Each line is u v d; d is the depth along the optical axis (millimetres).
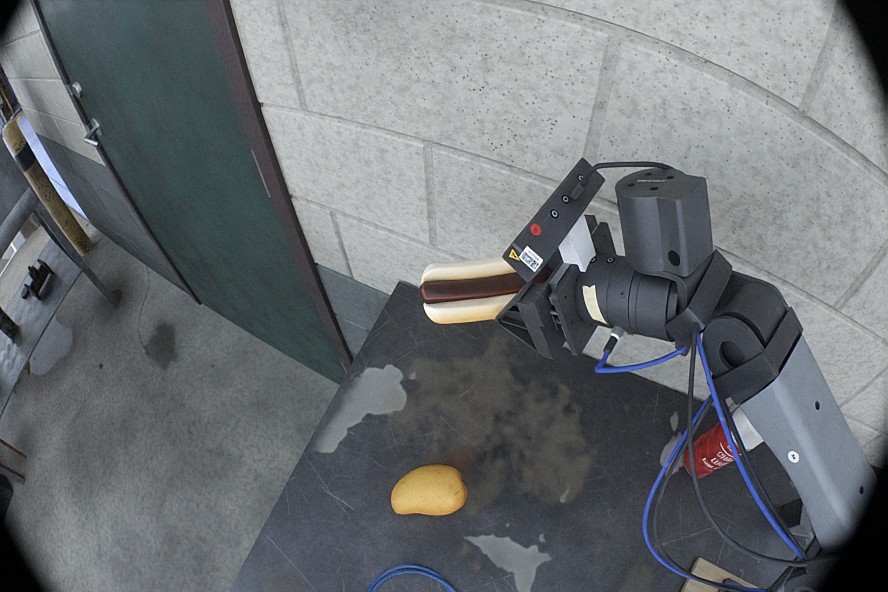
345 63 505
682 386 670
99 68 769
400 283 829
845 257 330
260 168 749
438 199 622
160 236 1459
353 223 768
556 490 612
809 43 223
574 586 525
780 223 367
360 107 553
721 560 503
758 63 271
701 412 286
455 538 582
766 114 300
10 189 1099
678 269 282
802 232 354
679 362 628
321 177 711
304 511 608
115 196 1441
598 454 637
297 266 1015
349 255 861
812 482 194
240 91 609
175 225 1266
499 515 598
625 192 298
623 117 395
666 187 280
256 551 568
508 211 575
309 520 600
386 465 648
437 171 581
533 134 467
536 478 625
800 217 345
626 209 298
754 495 229
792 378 217
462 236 658
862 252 309
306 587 540
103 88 832
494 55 414
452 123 509
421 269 778
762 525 518
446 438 669
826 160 283
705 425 639
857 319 363
